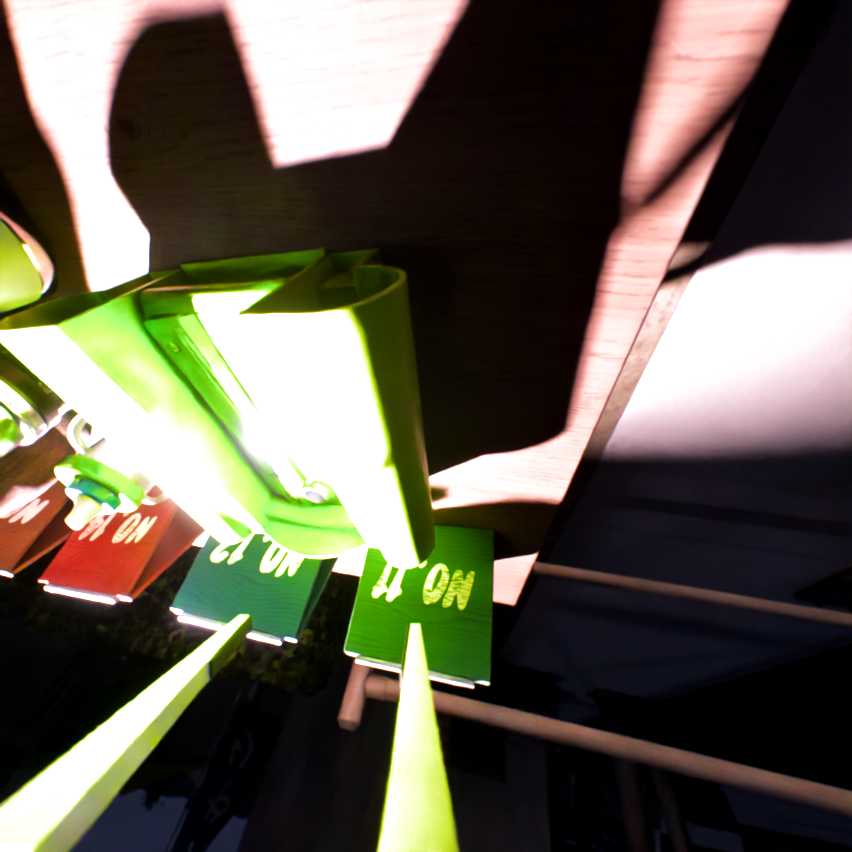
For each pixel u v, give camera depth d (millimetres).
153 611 1025
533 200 148
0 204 186
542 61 119
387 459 163
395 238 170
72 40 140
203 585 343
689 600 965
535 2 110
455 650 294
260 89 139
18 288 200
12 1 135
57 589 364
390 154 146
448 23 117
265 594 338
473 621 304
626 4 107
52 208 195
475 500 319
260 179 163
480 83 126
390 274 142
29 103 160
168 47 136
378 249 173
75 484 277
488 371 215
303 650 918
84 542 391
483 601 312
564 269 164
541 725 762
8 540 401
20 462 305
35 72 151
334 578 1085
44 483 333
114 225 195
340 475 189
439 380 227
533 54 118
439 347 209
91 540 390
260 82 138
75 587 358
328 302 172
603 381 203
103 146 166
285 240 181
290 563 354
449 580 327
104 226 196
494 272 172
